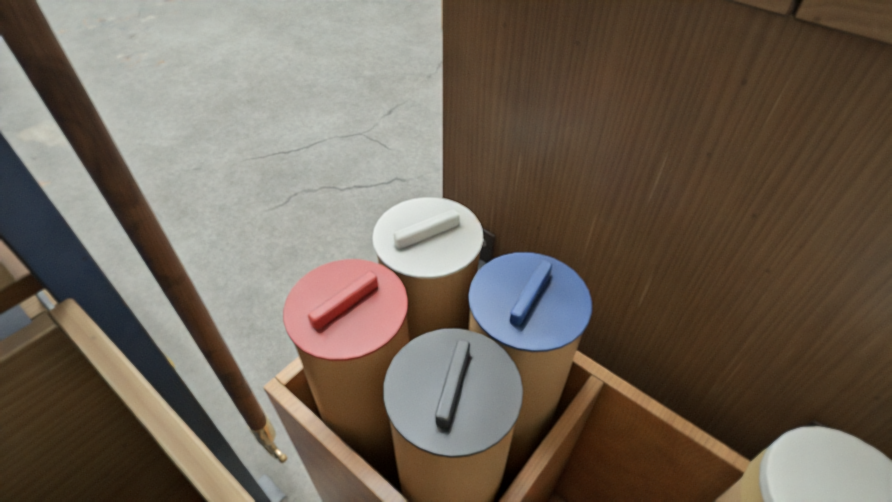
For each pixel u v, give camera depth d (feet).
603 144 1.571
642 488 2.200
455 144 2.009
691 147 1.395
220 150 4.991
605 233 1.769
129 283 3.918
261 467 3.023
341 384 1.580
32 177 1.202
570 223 1.850
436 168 4.820
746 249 1.461
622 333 2.005
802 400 1.633
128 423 1.571
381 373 1.600
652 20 1.274
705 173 1.412
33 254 1.281
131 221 1.461
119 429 1.555
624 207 1.654
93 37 6.493
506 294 1.608
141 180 4.699
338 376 1.544
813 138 1.193
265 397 3.312
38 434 1.350
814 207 1.278
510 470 2.176
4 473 1.329
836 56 1.078
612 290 1.905
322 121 5.311
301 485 2.957
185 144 5.052
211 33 6.570
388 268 1.717
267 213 4.421
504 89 1.697
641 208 1.614
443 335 1.510
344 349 1.478
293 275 3.973
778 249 1.400
